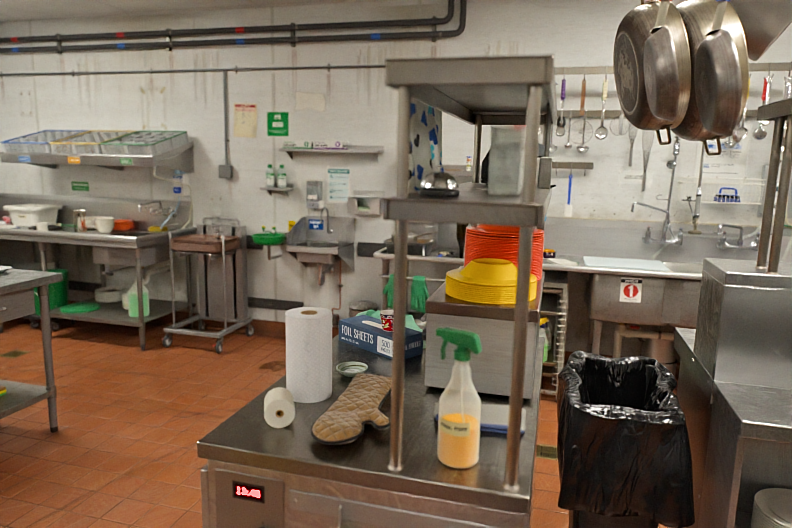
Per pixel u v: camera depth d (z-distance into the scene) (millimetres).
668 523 1666
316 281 4975
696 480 1911
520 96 1588
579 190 4287
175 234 4915
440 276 4673
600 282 3632
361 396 1499
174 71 5000
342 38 4503
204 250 4605
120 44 5034
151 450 3098
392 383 1195
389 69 1073
